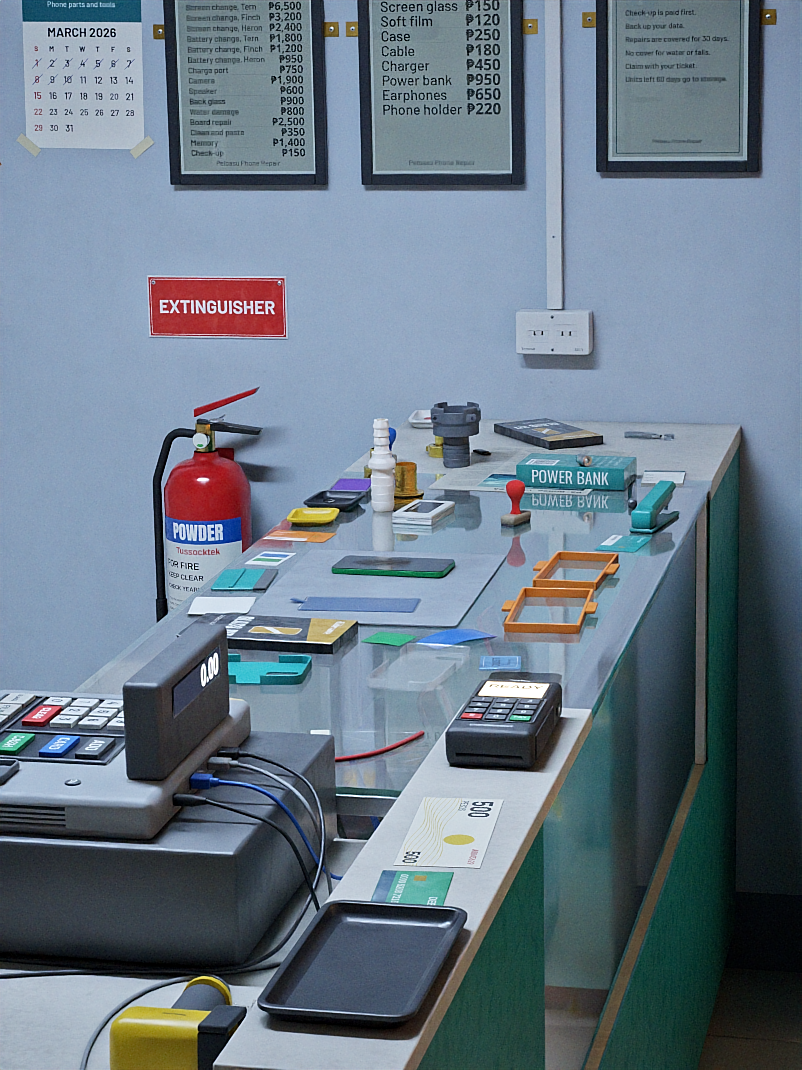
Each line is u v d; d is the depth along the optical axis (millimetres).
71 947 2120
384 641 2898
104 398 4421
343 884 1902
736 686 4258
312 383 4331
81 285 4384
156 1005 2035
